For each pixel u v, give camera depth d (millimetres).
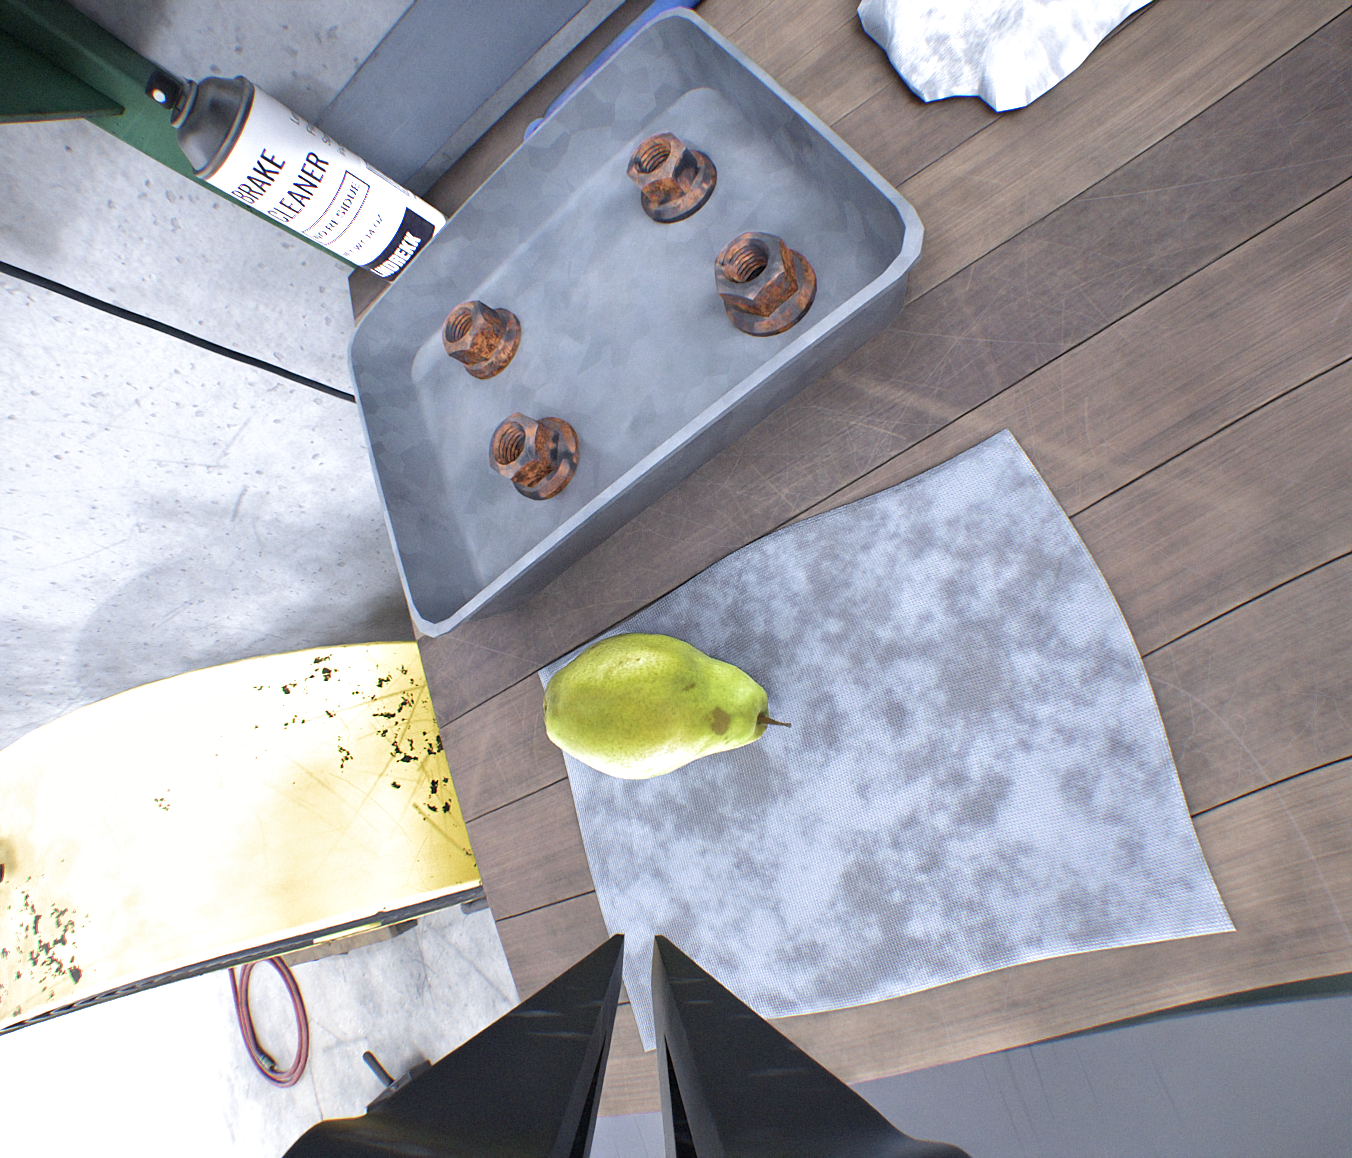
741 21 353
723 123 343
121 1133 2525
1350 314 189
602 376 360
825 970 255
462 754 382
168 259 503
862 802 260
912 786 251
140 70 362
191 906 559
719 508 316
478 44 435
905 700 258
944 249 272
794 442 300
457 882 671
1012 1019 215
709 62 324
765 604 295
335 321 639
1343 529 184
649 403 341
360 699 717
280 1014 1950
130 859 570
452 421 422
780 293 290
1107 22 234
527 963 337
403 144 485
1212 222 214
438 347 444
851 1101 62
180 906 558
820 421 295
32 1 318
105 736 618
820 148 267
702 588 313
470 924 1541
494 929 1499
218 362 619
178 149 394
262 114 335
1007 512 246
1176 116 225
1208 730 198
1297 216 200
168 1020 2403
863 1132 57
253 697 663
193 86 317
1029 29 235
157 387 611
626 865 313
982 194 265
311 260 565
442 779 728
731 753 294
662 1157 346
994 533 247
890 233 256
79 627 905
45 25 320
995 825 232
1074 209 243
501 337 394
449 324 393
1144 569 217
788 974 263
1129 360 227
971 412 259
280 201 371
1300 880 177
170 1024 2389
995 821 232
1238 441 203
